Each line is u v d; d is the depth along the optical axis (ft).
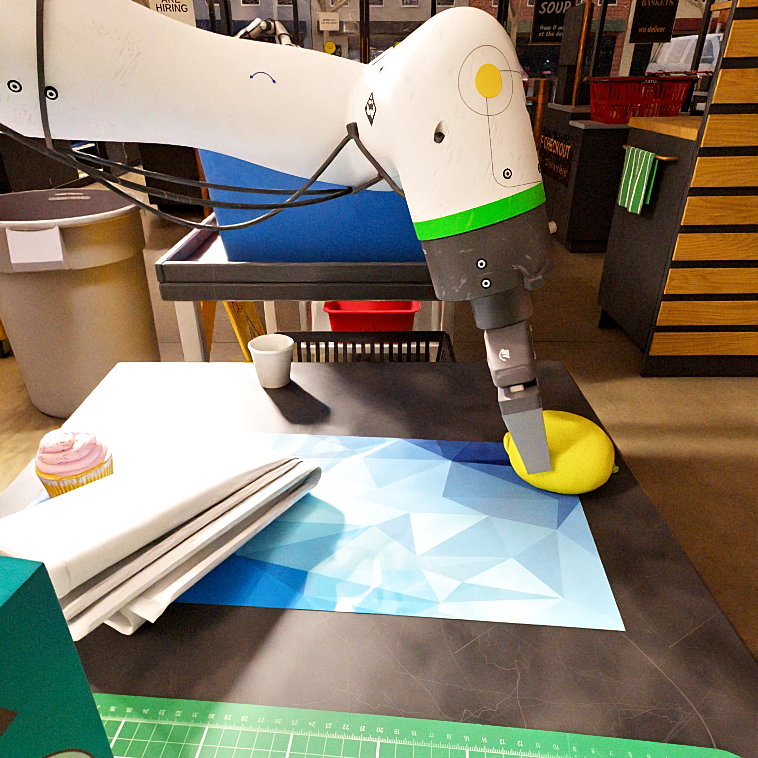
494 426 2.075
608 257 8.690
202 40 1.484
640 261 7.648
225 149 1.624
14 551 1.191
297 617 1.353
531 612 1.365
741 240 6.753
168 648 1.284
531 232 1.409
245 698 1.182
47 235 5.512
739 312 7.169
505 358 1.465
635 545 1.560
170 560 1.308
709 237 6.731
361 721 1.131
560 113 12.944
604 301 8.840
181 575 1.328
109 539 1.255
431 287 2.883
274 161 1.661
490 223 1.369
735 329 7.307
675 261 6.888
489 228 1.378
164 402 2.223
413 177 1.406
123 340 6.465
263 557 1.516
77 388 6.414
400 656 1.264
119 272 6.196
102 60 1.364
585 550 1.541
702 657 1.269
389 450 1.941
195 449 1.752
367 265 2.827
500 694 1.190
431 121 1.311
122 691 1.198
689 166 6.488
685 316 7.185
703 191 6.519
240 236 2.992
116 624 1.320
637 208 7.326
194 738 1.105
